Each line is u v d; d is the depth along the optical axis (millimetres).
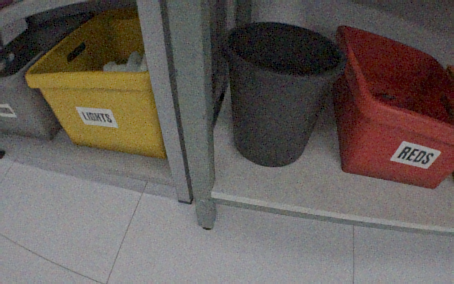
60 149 746
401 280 573
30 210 722
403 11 580
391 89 681
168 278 614
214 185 552
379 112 386
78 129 676
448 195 515
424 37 614
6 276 576
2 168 833
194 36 283
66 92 551
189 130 410
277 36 510
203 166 475
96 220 710
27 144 768
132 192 768
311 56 504
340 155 590
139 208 735
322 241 666
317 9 688
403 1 553
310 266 625
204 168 479
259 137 503
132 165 702
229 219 714
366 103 396
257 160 564
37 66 548
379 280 583
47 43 886
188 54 304
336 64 427
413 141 426
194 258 647
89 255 644
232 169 576
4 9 372
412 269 587
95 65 791
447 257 589
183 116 389
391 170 515
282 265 631
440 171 466
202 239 679
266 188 545
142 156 721
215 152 606
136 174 687
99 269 621
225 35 444
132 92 517
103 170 713
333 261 629
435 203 504
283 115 440
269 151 527
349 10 655
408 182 532
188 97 359
